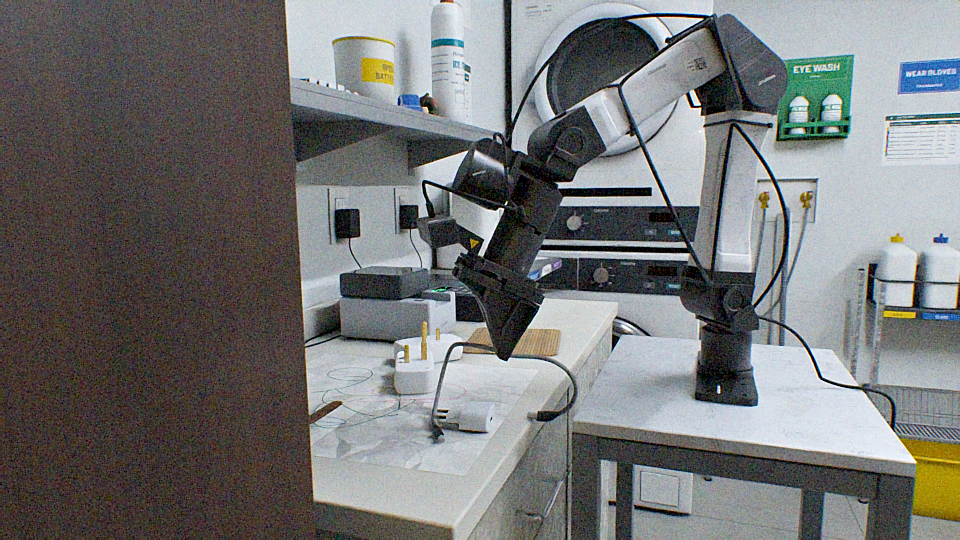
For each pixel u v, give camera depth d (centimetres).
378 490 56.8
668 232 208.9
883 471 56.2
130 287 29.4
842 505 230.3
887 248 249.4
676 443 62.6
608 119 67.1
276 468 40.2
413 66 154.6
